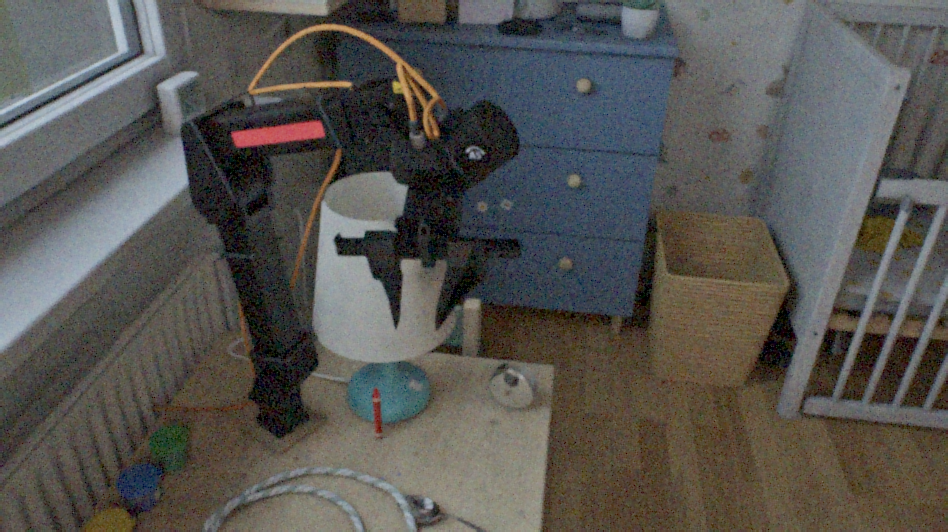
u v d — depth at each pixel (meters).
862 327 1.681
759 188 2.243
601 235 1.912
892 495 1.638
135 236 0.853
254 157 0.797
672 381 1.951
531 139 1.802
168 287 1.129
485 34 1.685
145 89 1.060
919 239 1.817
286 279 0.930
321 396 1.104
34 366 0.915
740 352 1.865
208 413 1.067
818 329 1.686
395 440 1.031
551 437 1.764
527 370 1.067
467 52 1.713
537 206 1.894
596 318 2.186
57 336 0.953
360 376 1.100
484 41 1.675
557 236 1.932
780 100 2.098
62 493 0.895
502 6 1.746
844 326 1.719
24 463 0.824
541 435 1.047
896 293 1.655
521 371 1.060
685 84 2.112
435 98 0.679
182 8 1.125
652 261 2.064
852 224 1.543
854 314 2.238
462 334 1.341
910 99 2.006
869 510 1.601
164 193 0.936
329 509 0.927
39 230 0.847
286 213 1.712
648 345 2.081
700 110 2.144
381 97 0.688
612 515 1.572
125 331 1.097
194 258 1.202
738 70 2.071
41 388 0.932
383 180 1.002
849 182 1.527
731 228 2.049
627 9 1.656
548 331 2.125
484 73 1.733
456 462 0.999
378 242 0.650
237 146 0.797
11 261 0.789
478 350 1.358
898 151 2.127
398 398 1.062
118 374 0.990
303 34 0.766
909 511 1.601
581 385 1.928
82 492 0.936
